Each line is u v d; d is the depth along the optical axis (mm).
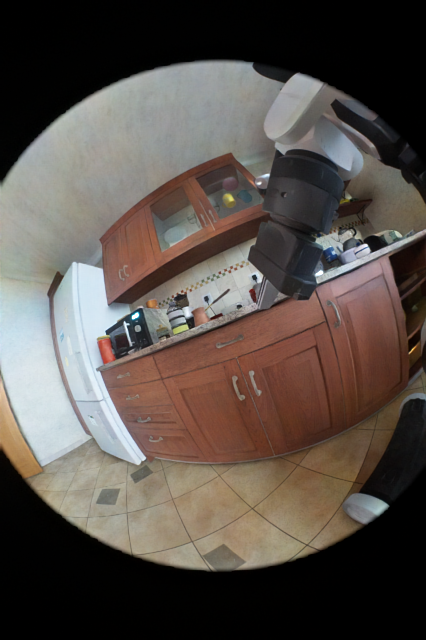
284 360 540
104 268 1151
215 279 1197
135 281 1026
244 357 573
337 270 450
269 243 164
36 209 427
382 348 406
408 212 311
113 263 1113
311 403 496
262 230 173
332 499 157
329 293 487
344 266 441
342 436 466
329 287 487
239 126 636
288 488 331
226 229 848
